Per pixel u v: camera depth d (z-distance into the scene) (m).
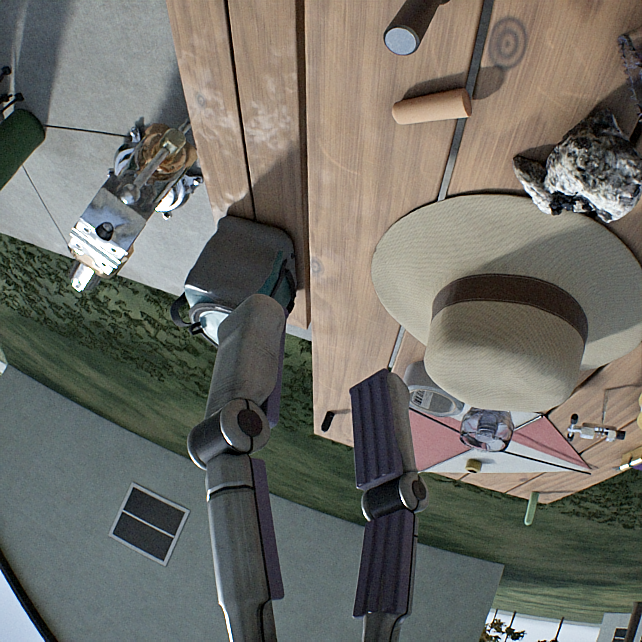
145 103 1.491
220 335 0.124
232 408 0.096
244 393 0.102
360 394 0.150
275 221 1.093
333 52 0.359
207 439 0.097
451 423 0.917
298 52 0.692
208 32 0.697
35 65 1.447
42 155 1.977
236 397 0.101
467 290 0.489
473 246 0.478
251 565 0.080
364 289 0.643
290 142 0.868
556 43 0.274
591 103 0.301
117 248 1.271
